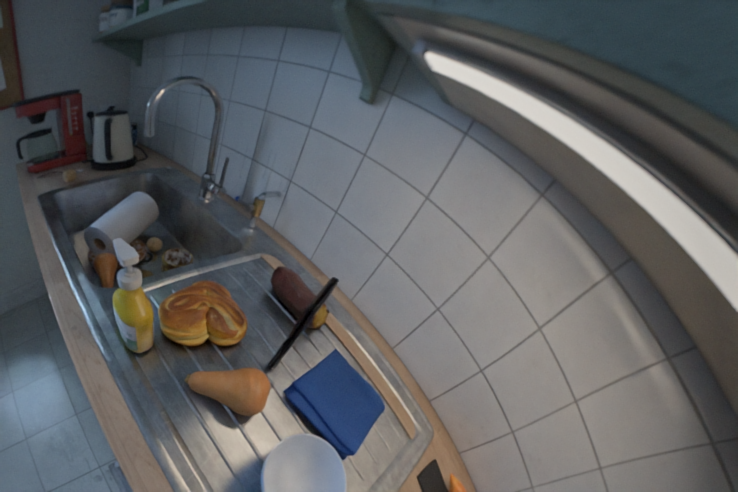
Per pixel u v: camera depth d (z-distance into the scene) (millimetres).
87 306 435
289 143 433
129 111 845
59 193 644
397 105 192
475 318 286
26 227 1134
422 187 263
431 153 207
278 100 367
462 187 198
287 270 461
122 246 282
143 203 691
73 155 741
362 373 449
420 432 399
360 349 471
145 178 750
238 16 189
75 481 1112
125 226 662
